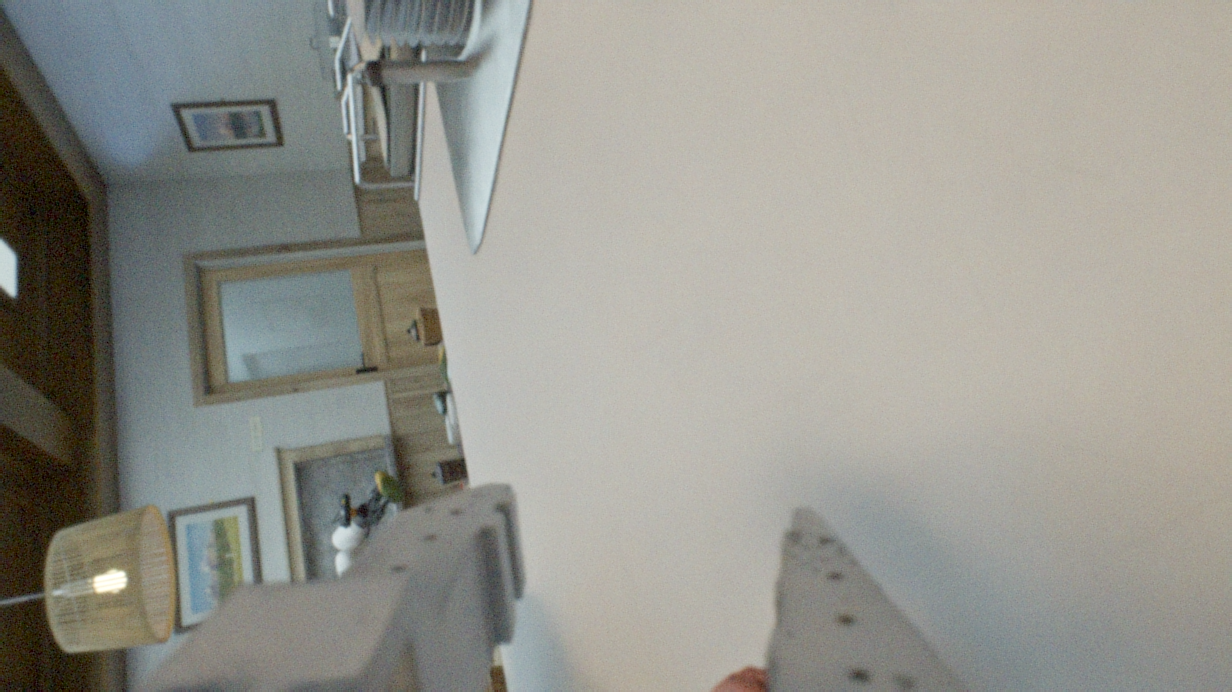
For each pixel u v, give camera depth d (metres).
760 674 0.140
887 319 0.121
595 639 0.318
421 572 0.097
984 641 0.111
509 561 0.118
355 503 5.393
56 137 4.713
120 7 4.308
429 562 0.100
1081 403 0.091
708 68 0.165
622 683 0.289
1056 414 0.094
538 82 0.288
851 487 0.136
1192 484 0.080
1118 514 0.088
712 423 0.186
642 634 0.259
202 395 5.264
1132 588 0.088
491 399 0.481
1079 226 0.088
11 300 4.491
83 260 5.142
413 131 0.633
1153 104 0.078
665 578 0.231
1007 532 0.104
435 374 5.658
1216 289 0.075
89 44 4.490
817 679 0.072
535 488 0.391
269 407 5.344
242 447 5.215
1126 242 0.083
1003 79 0.095
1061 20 0.087
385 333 5.833
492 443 0.500
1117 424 0.087
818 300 0.138
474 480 0.606
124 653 4.631
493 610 0.115
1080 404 0.091
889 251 0.119
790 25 0.135
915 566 0.123
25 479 4.422
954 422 0.110
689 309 0.190
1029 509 0.100
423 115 0.595
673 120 0.184
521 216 0.342
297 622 0.068
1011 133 0.095
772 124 0.144
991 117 0.097
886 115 0.115
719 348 0.177
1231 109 0.072
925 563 0.120
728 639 0.194
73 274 5.097
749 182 0.155
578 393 0.293
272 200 5.888
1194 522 0.080
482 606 0.110
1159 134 0.078
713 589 0.198
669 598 0.230
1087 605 0.094
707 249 0.176
